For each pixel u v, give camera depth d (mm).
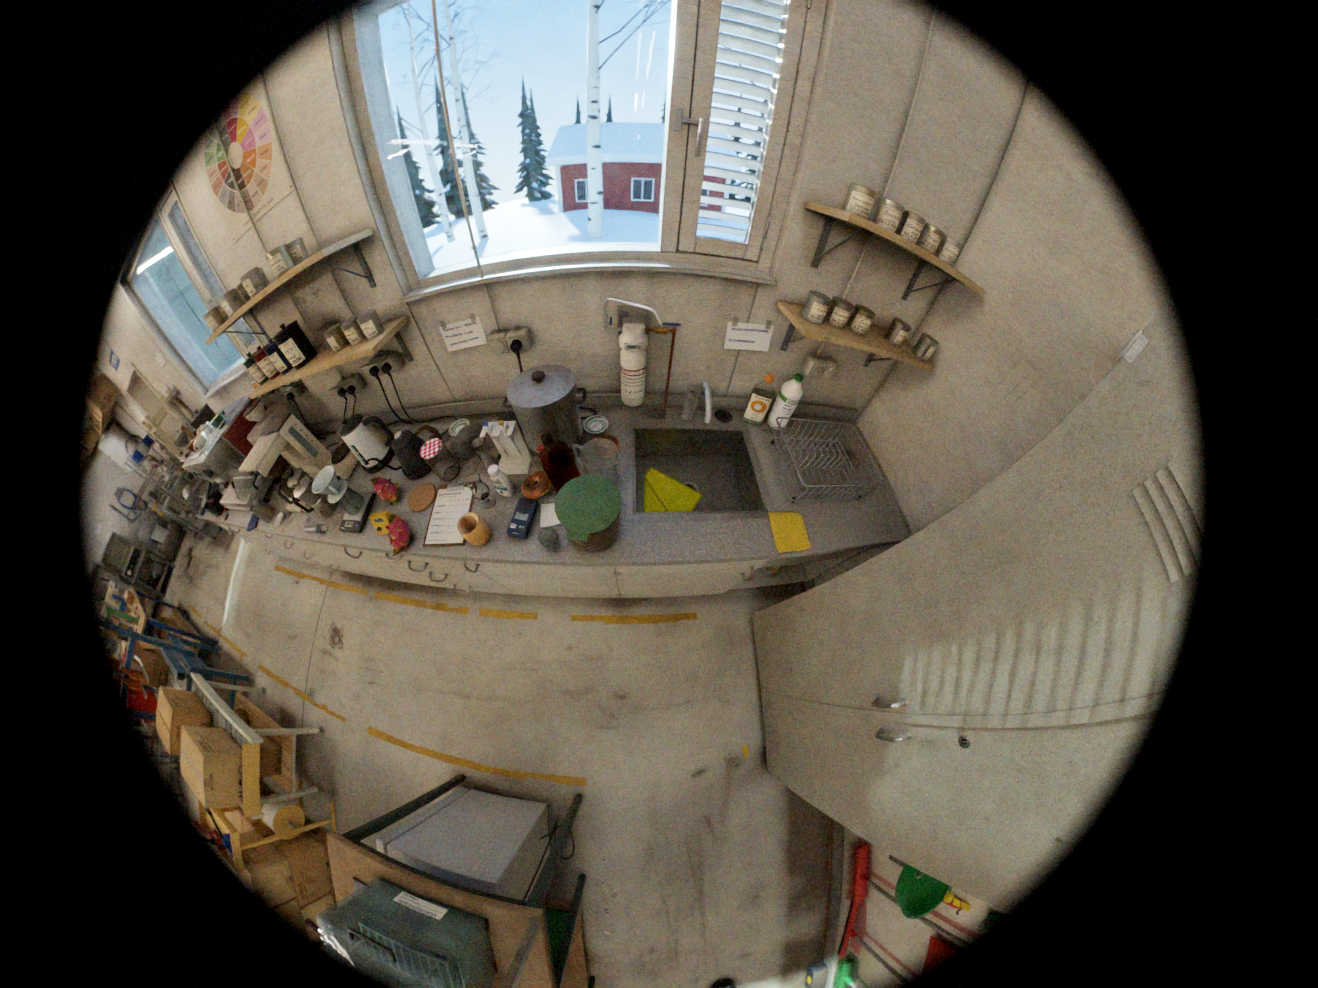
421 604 1444
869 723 512
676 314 808
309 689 945
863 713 544
